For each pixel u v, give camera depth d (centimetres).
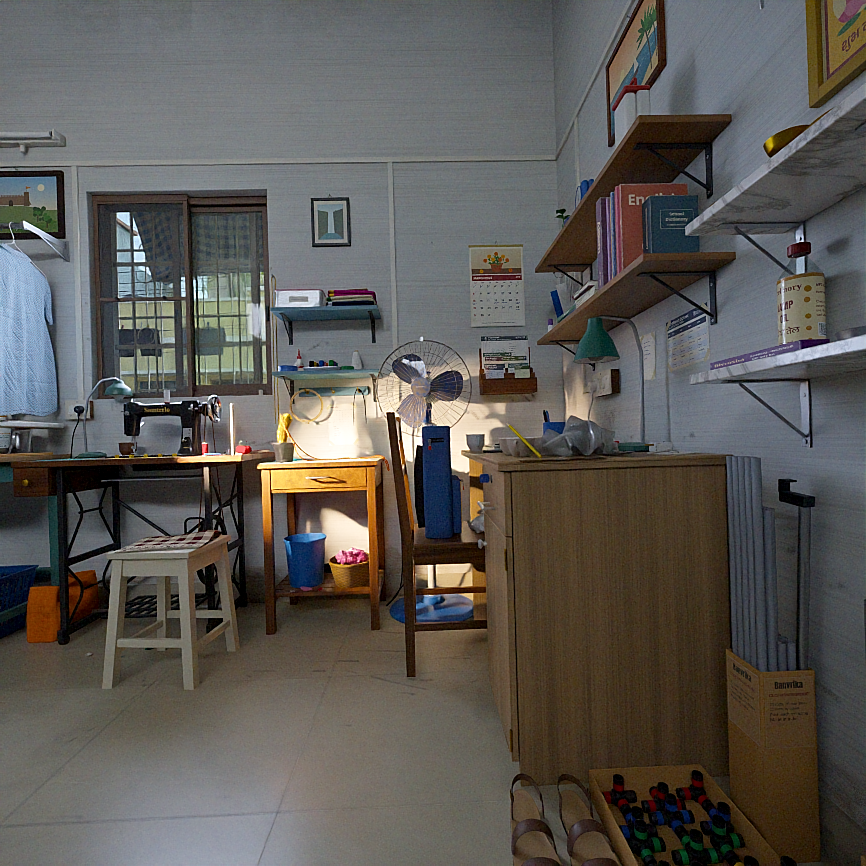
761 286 104.4
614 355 142.4
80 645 198.4
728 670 99.1
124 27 244.5
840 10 82.3
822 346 65.2
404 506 164.0
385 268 248.0
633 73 159.2
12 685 166.4
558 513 111.9
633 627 112.3
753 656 92.7
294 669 172.0
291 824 102.4
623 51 166.0
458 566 248.6
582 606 112.0
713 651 112.8
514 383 237.2
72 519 243.0
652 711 112.4
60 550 199.6
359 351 247.5
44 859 95.5
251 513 245.6
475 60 249.7
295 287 246.6
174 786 114.8
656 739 112.4
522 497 111.6
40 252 243.0
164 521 244.3
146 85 244.8
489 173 249.7
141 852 96.5
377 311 232.5
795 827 89.8
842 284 84.6
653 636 112.4
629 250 127.0
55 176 242.2
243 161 244.9
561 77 238.5
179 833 100.9
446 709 144.0
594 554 112.1
